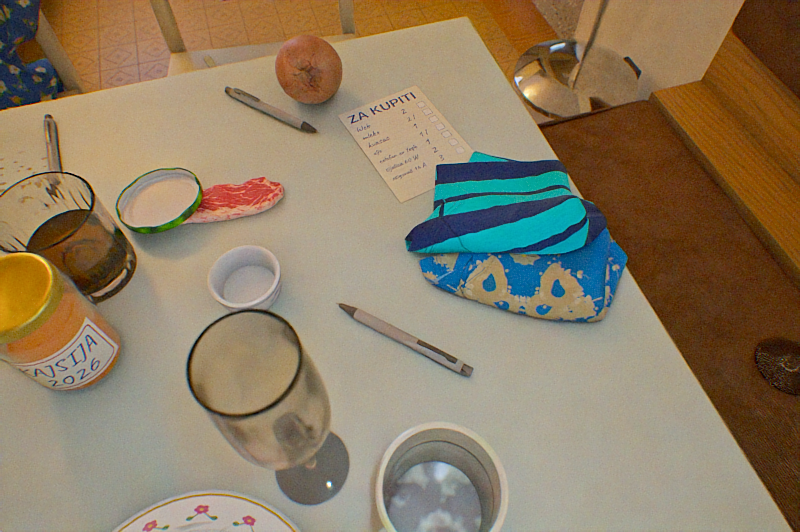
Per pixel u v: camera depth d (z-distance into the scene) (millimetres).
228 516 394
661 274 856
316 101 620
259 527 390
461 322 493
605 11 1365
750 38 920
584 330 488
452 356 461
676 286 843
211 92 660
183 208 549
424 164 594
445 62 685
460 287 496
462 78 669
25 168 597
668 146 1009
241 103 649
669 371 467
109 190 579
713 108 1050
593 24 1405
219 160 601
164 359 477
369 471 426
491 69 677
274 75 675
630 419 445
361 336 487
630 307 500
